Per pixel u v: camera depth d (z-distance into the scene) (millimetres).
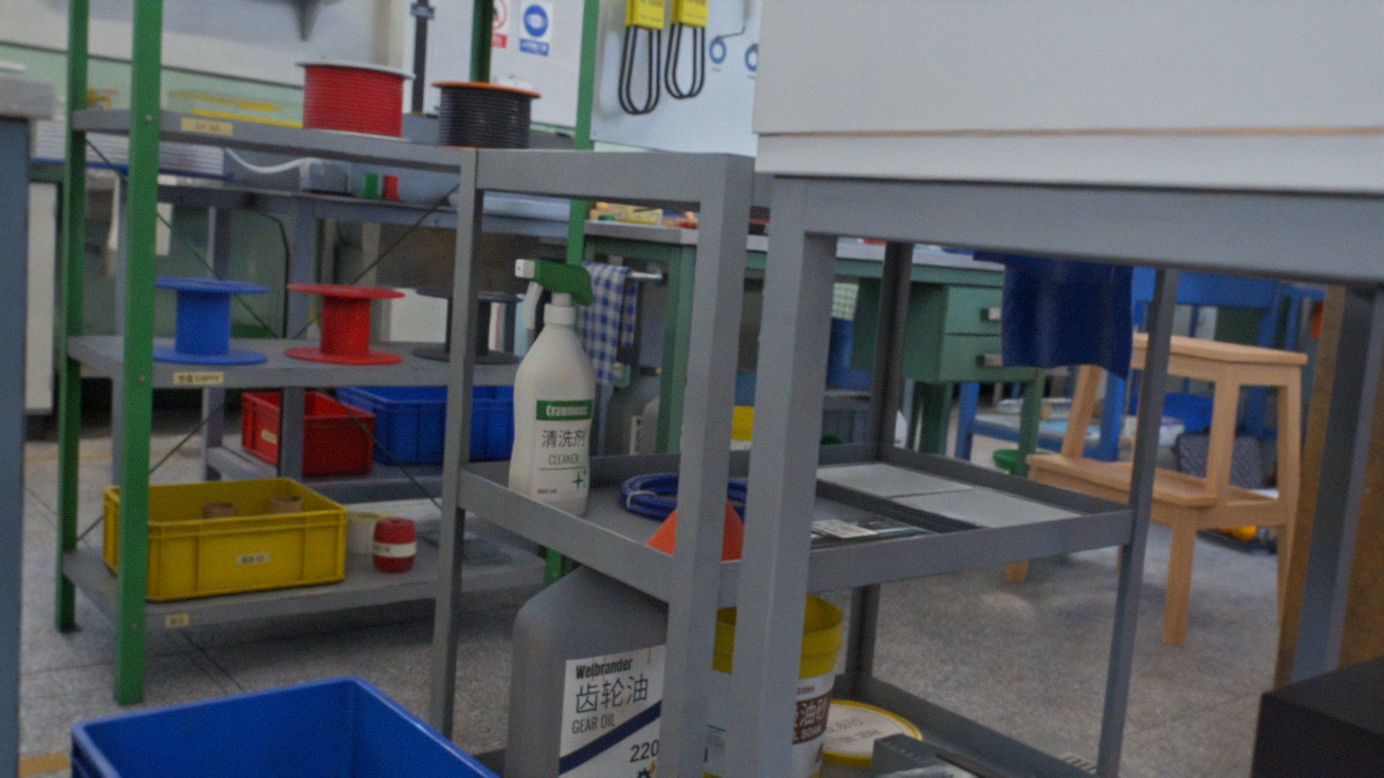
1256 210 630
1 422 719
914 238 807
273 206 2790
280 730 1282
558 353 1326
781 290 906
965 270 3270
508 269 3398
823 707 1515
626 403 2946
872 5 812
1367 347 1470
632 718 1392
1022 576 3416
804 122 863
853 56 826
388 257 3171
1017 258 1704
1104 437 4584
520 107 2451
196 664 2283
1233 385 3028
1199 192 654
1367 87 573
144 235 1993
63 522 2386
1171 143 656
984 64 742
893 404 1827
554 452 1334
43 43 4408
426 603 2758
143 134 1971
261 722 1268
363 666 2349
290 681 2244
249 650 2377
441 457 3177
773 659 928
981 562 1321
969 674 2620
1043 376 3551
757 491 928
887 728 1736
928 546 1261
